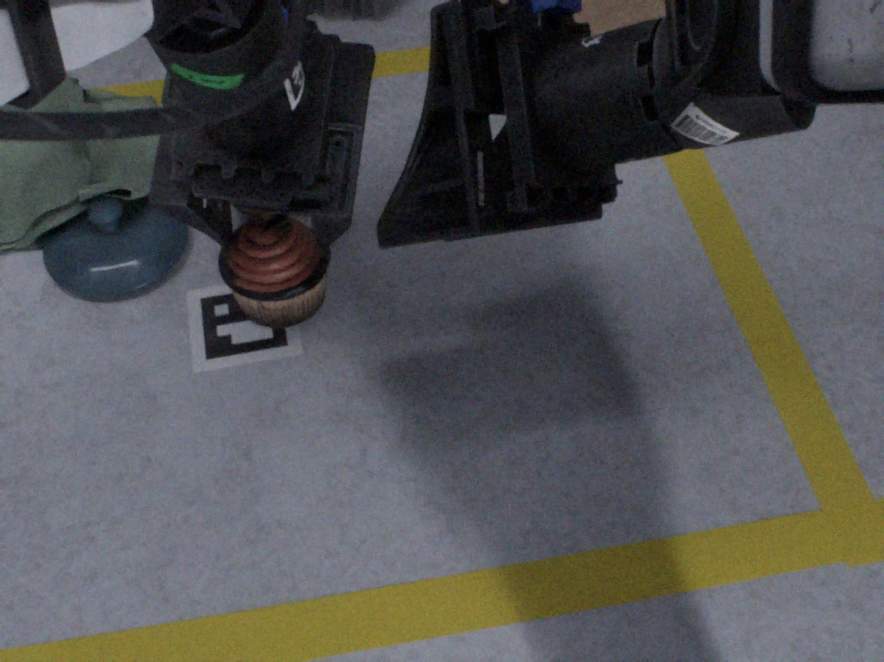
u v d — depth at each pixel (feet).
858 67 0.818
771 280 2.027
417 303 1.986
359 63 1.711
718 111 1.252
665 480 1.736
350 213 1.645
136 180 2.042
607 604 1.593
